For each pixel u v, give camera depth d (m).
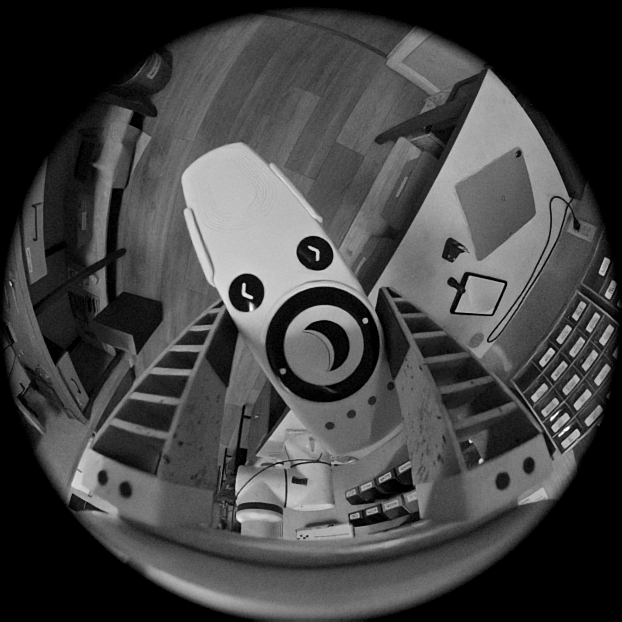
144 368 1.765
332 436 0.083
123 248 1.131
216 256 0.080
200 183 0.081
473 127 0.254
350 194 1.122
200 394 0.059
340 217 1.197
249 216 0.080
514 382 0.390
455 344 0.062
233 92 0.719
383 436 0.085
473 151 0.286
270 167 0.084
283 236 0.081
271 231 0.080
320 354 0.082
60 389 0.641
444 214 0.370
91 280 0.991
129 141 0.680
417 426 0.055
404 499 0.528
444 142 0.660
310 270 0.081
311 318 0.082
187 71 0.568
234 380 1.889
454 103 0.327
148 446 0.056
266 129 0.880
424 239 0.400
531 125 0.207
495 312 0.528
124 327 1.050
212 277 0.081
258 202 0.081
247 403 2.097
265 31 0.473
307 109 0.827
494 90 0.182
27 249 0.313
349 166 1.029
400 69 0.622
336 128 0.900
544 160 0.254
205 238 0.080
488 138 0.262
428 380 0.051
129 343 1.069
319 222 0.089
